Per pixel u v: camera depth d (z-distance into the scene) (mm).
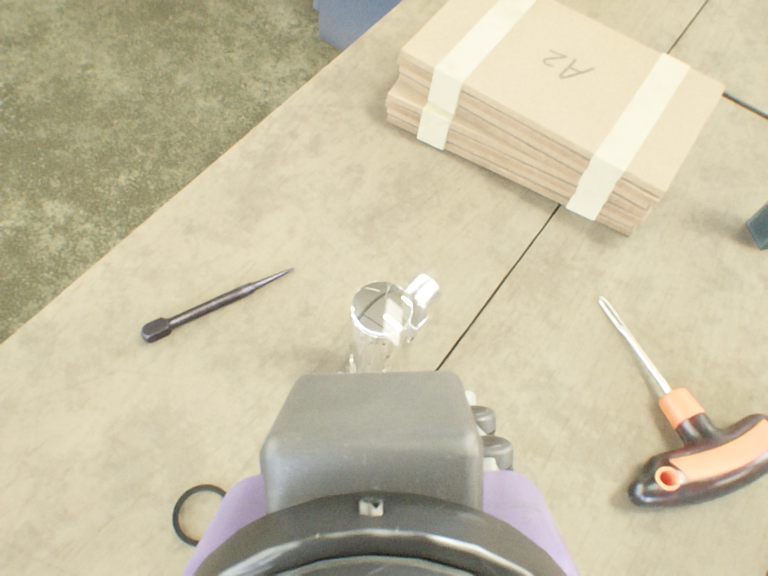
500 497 118
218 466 364
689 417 383
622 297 442
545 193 474
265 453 94
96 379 381
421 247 447
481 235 456
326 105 500
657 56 472
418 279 387
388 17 555
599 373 413
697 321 439
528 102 437
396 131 495
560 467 382
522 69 452
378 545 83
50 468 356
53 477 353
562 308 434
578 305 436
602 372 414
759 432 373
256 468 366
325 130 488
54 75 1545
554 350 418
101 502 350
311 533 84
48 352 386
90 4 1669
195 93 1560
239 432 375
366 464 93
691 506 378
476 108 453
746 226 482
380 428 95
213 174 459
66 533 341
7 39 1585
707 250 468
